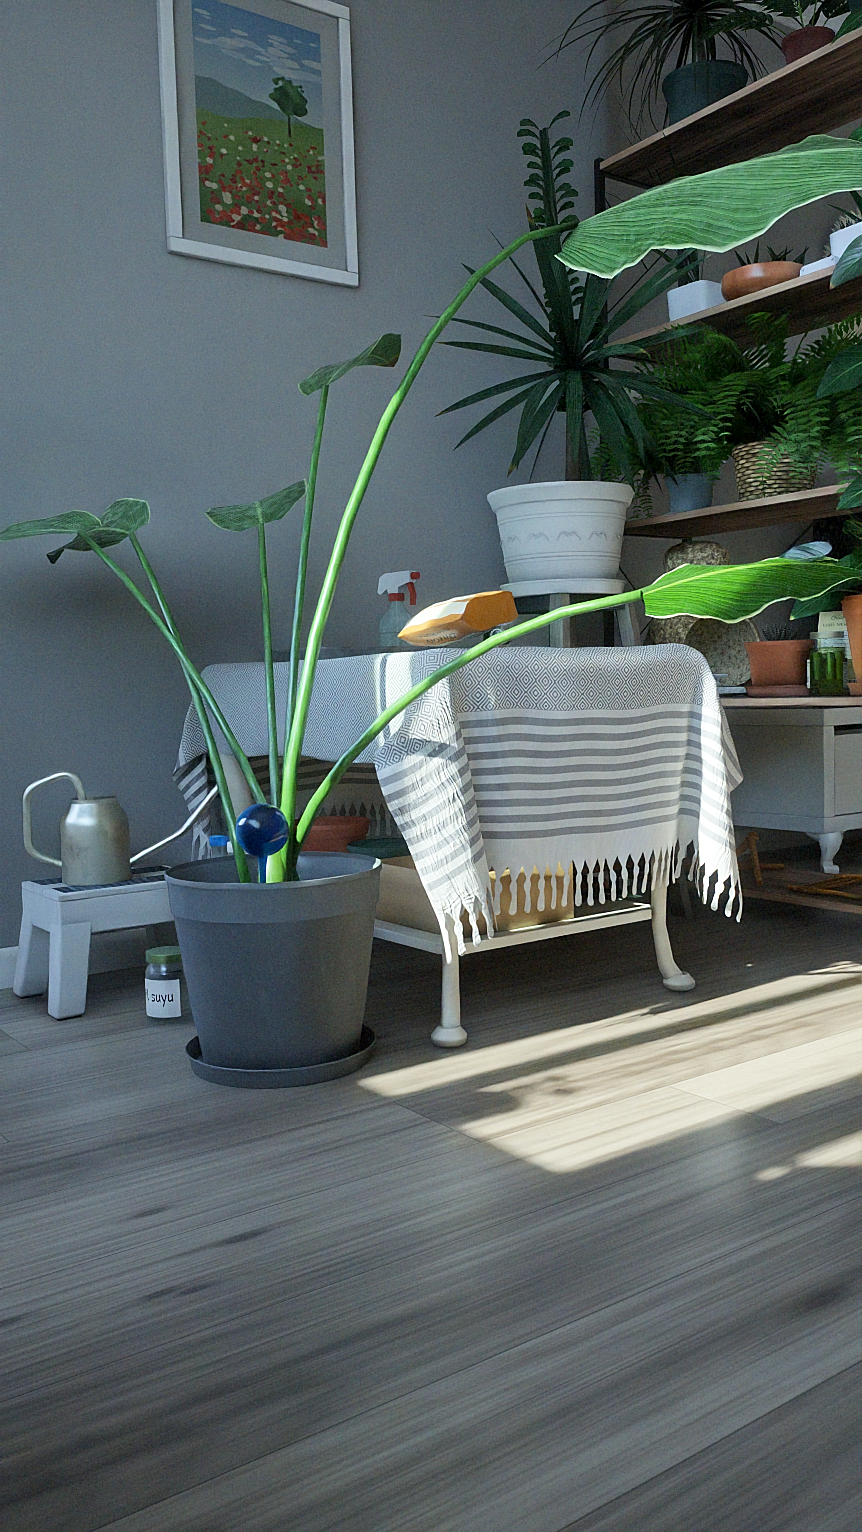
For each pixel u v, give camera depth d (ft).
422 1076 5.771
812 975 7.475
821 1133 4.904
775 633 9.255
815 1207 4.226
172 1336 3.507
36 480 7.813
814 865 11.757
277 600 8.847
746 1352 3.334
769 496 8.755
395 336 7.090
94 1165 4.801
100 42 7.944
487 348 8.610
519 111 9.958
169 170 8.177
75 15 7.843
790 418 8.950
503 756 6.153
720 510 9.118
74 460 7.950
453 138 9.590
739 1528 2.647
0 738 7.744
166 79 8.140
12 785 7.798
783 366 8.391
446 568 9.709
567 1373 3.259
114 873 7.305
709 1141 4.856
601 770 6.578
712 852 6.937
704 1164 4.628
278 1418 3.097
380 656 6.324
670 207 6.298
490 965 7.999
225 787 6.102
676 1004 6.906
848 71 8.394
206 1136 5.077
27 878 7.876
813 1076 5.601
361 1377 3.270
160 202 8.221
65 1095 5.653
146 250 8.177
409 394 9.442
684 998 7.030
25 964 7.436
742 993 7.102
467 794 5.946
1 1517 2.755
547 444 10.266
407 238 9.377
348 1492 2.804
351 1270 3.872
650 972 7.677
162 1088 5.711
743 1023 6.489
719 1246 3.959
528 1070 5.812
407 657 6.125
